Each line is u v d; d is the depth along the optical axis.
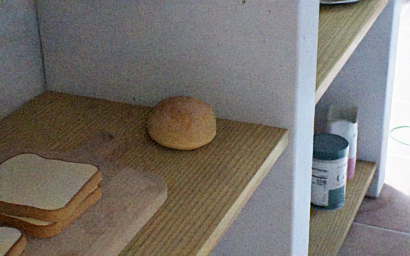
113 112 1.027
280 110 0.963
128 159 0.902
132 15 0.993
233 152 0.912
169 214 0.789
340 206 1.561
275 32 0.920
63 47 1.061
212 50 0.966
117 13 1.001
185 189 0.835
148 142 0.942
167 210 0.796
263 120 0.979
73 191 0.751
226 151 0.915
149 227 0.767
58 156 0.875
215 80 0.983
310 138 1.043
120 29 1.010
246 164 0.884
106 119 1.007
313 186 1.538
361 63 1.653
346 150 1.507
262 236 1.059
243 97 0.977
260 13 0.917
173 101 0.922
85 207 0.764
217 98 0.993
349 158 1.637
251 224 1.058
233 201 0.809
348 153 1.632
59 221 0.725
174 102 0.920
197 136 0.908
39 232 0.720
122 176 0.829
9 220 0.734
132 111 1.028
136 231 0.752
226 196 0.819
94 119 1.007
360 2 1.469
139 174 0.832
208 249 0.751
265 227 1.050
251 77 0.960
